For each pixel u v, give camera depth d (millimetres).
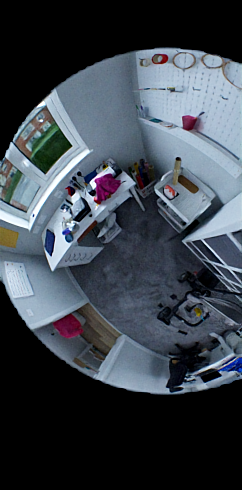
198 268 1361
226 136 380
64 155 568
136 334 1021
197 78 141
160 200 1162
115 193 813
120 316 1119
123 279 1298
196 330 1065
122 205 1575
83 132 479
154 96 378
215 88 161
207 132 443
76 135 510
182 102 344
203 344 937
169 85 249
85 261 1183
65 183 703
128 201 1593
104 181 675
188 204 873
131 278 1307
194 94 255
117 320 1089
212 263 972
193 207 868
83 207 676
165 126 526
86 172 841
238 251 414
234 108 210
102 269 1316
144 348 881
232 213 416
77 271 1270
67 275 1121
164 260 1386
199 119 397
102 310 1120
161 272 1343
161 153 998
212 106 273
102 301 1171
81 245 897
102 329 980
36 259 642
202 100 270
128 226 1494
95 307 1121
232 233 383
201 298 623
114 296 1214
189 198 888
